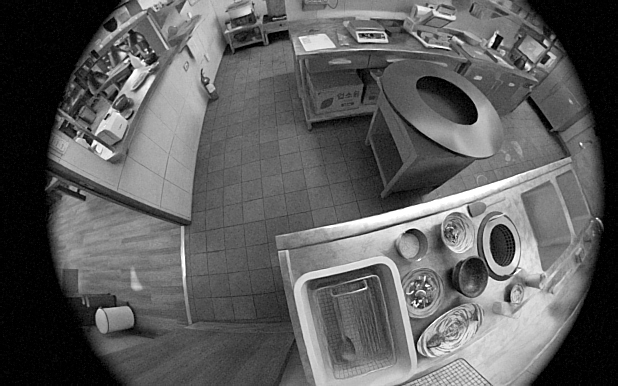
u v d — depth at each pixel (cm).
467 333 41.6
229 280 126.9
